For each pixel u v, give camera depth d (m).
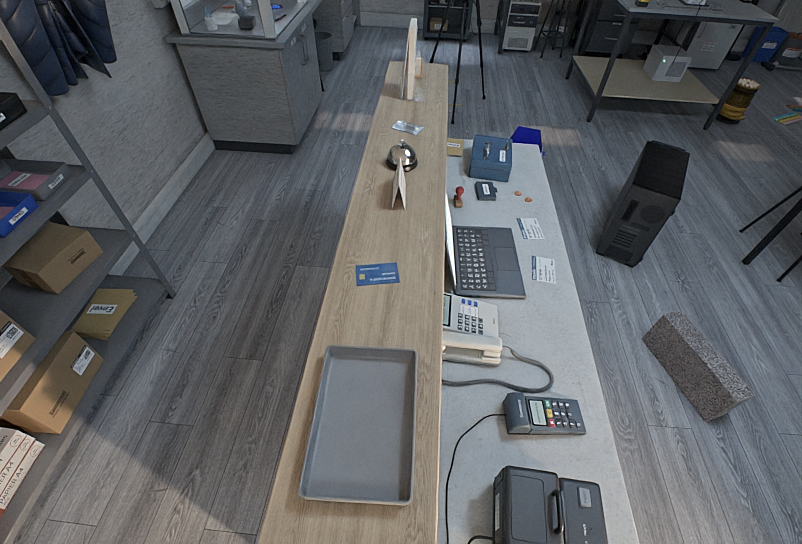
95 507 1.414
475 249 1.271
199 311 1.998
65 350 1.472
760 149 3.228
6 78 1.496
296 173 2.795
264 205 2.556
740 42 4.683
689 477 1.543
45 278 1.424
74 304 1.456
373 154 1.086
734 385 1.574
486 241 1.297
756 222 2.599
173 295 2.049
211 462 1.531
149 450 1.551
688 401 1.754
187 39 2.360
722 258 2.363
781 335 2.003
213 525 1.392
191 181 2.704
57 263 1.456
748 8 2.898
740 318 2.068
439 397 0.634
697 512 1.461
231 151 2.959
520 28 4.262
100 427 1.602
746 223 2.589
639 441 1.632
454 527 0.780
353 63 4.104
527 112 3.504
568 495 0.728
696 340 1.712
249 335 1.915
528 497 0.705
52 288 1.457
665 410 1.723
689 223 2.569
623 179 2.873
